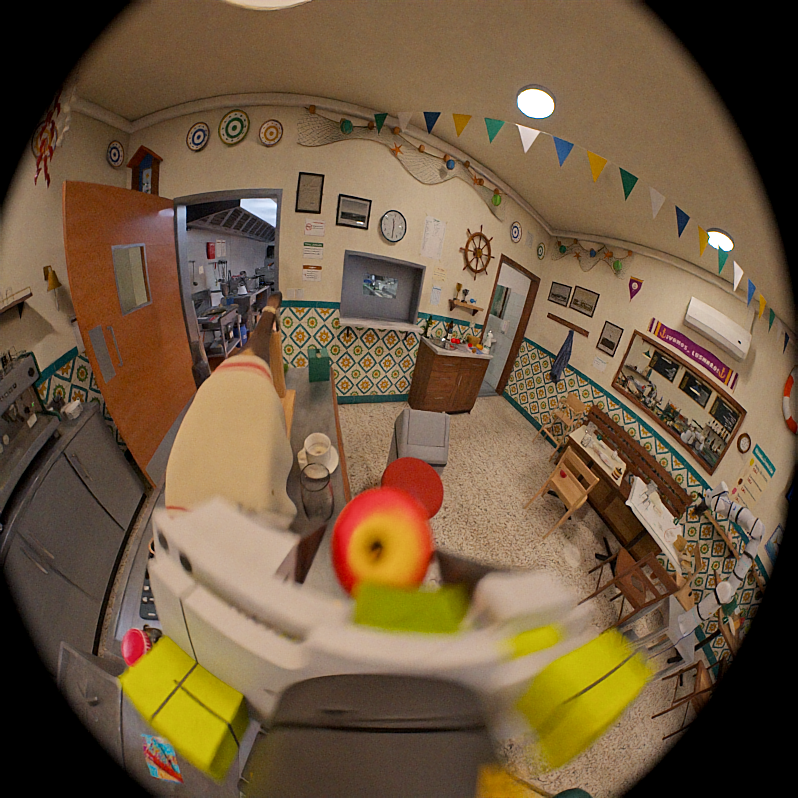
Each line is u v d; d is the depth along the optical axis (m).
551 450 2.516
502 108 0.748
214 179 1.003
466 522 1.538
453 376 2.444
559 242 2.151
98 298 0.414
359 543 0.100
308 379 0.902
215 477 0.247
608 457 1.317
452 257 2.120
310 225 1.543
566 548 1.271
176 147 0.670
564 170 1.002
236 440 0.295
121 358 0.663
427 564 0.099
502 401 3.531
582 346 2.106
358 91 0.888
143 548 0.279
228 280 3.300
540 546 1.326
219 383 0.322
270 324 0.555
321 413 0.733
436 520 1.534
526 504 1.715
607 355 1.746
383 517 0.106
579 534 1.373
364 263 2.023
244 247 3.933
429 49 0.473
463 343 2.581
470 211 1.887
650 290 1.068
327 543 0.381
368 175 1.465
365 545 0.102
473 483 1.903
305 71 0.641
